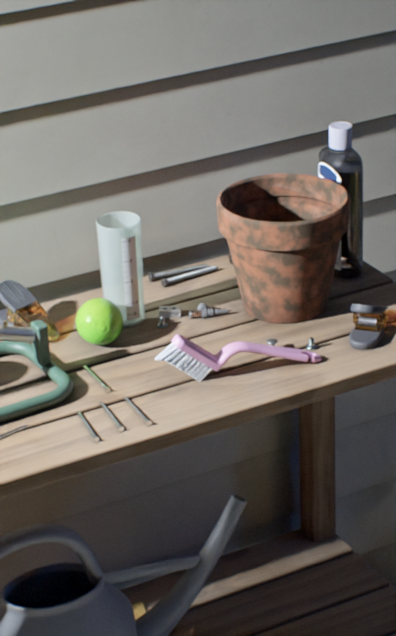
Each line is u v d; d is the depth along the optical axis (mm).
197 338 1936
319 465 2304
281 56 2086
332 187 1970
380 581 2269
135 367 1879
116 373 1868
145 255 2100
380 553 2543
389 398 2399
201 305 1985
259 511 2365
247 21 2039
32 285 2039
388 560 2557
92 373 1862
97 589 1975
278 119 2116
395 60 2170
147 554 2297
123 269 1926
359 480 2434
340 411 2364
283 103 2111
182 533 2314
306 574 2290
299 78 2110
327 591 2254
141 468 2235
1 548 1917
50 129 1971
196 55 2021
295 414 2327
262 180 1998
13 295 1965
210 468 2289
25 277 2030
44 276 2042
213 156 2098
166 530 2299
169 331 1954
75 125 1985
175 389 1830
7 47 1903
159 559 2319
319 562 2317
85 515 2226
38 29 1913
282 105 2112
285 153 2147
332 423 2284
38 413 1795
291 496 2384
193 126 2061
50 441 1742
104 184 2038
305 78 2114
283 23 2063
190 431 1764
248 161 2124
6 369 1887
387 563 2559
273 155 2139
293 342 1917
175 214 2100
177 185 2087
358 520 2469
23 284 2032
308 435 2286
